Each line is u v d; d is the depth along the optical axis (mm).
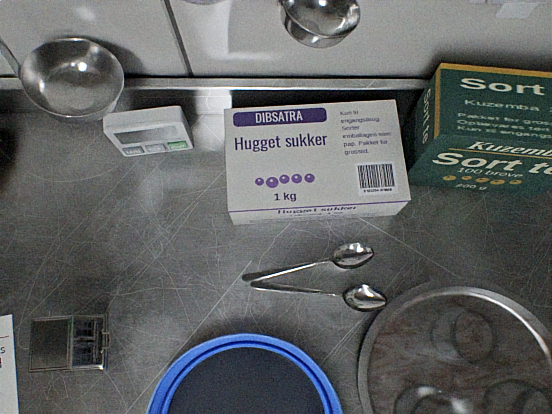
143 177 526
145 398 462
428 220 511
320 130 475
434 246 503
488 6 399
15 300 489
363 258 495
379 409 458
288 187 459
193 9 404
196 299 488
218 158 532
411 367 468
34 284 493
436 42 448
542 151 405
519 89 403
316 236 506
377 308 477
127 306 487
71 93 450
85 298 489
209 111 539
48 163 530
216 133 540
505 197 518
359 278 494
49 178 526
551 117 396
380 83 490
